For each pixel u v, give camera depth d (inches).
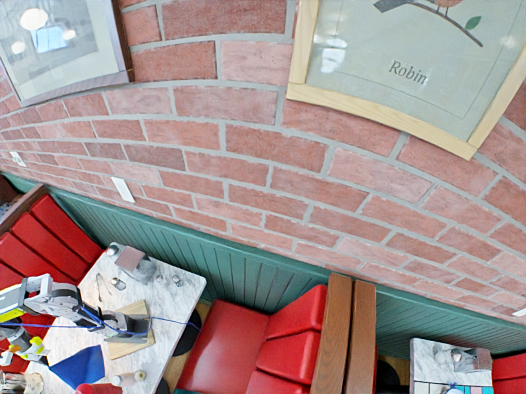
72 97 13.70
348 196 14.89
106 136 17.27
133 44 9.16
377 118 8.98
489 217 10.36
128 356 25.19
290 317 27.63
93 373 22.17
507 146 6.51
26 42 7.70
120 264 28.76
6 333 11.56
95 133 17.32
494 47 3.36
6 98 14.44
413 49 5.60
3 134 22.34
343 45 6.81
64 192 31.19
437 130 7.88
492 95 5.01
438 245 14.92
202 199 21.11
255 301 42.19
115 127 16.00
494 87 4.68
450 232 13.21
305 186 15.62
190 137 15.07
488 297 17.00
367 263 20.60
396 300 22.34
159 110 13.54
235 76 10.18
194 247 30.29
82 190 29.21
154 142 16.44
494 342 24.73
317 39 6.97
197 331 54.27
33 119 17.21
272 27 7.39
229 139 14.22
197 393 30.31
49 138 19.86
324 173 14.15
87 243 44.41
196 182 19.34
